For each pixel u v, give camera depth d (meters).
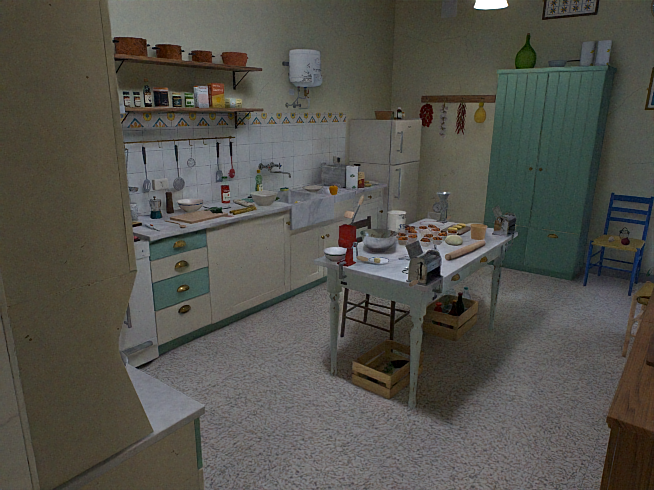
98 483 1.122
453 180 5.961
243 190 4.461
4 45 0.831
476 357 3.450
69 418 1.038
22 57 0.855
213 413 2.792
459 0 5.471
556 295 4.615
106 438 1.118
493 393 3.018
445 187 6.042
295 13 4.612
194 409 1.311
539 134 4.841
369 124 5.394
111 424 1.121
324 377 3.172
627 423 1.346
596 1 4.706
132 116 3.488
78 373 1.036
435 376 3.199
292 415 2.780
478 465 2.411
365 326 3.916
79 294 1.008
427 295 2.726
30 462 0.837
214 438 2.583
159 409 1.310
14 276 0.904
